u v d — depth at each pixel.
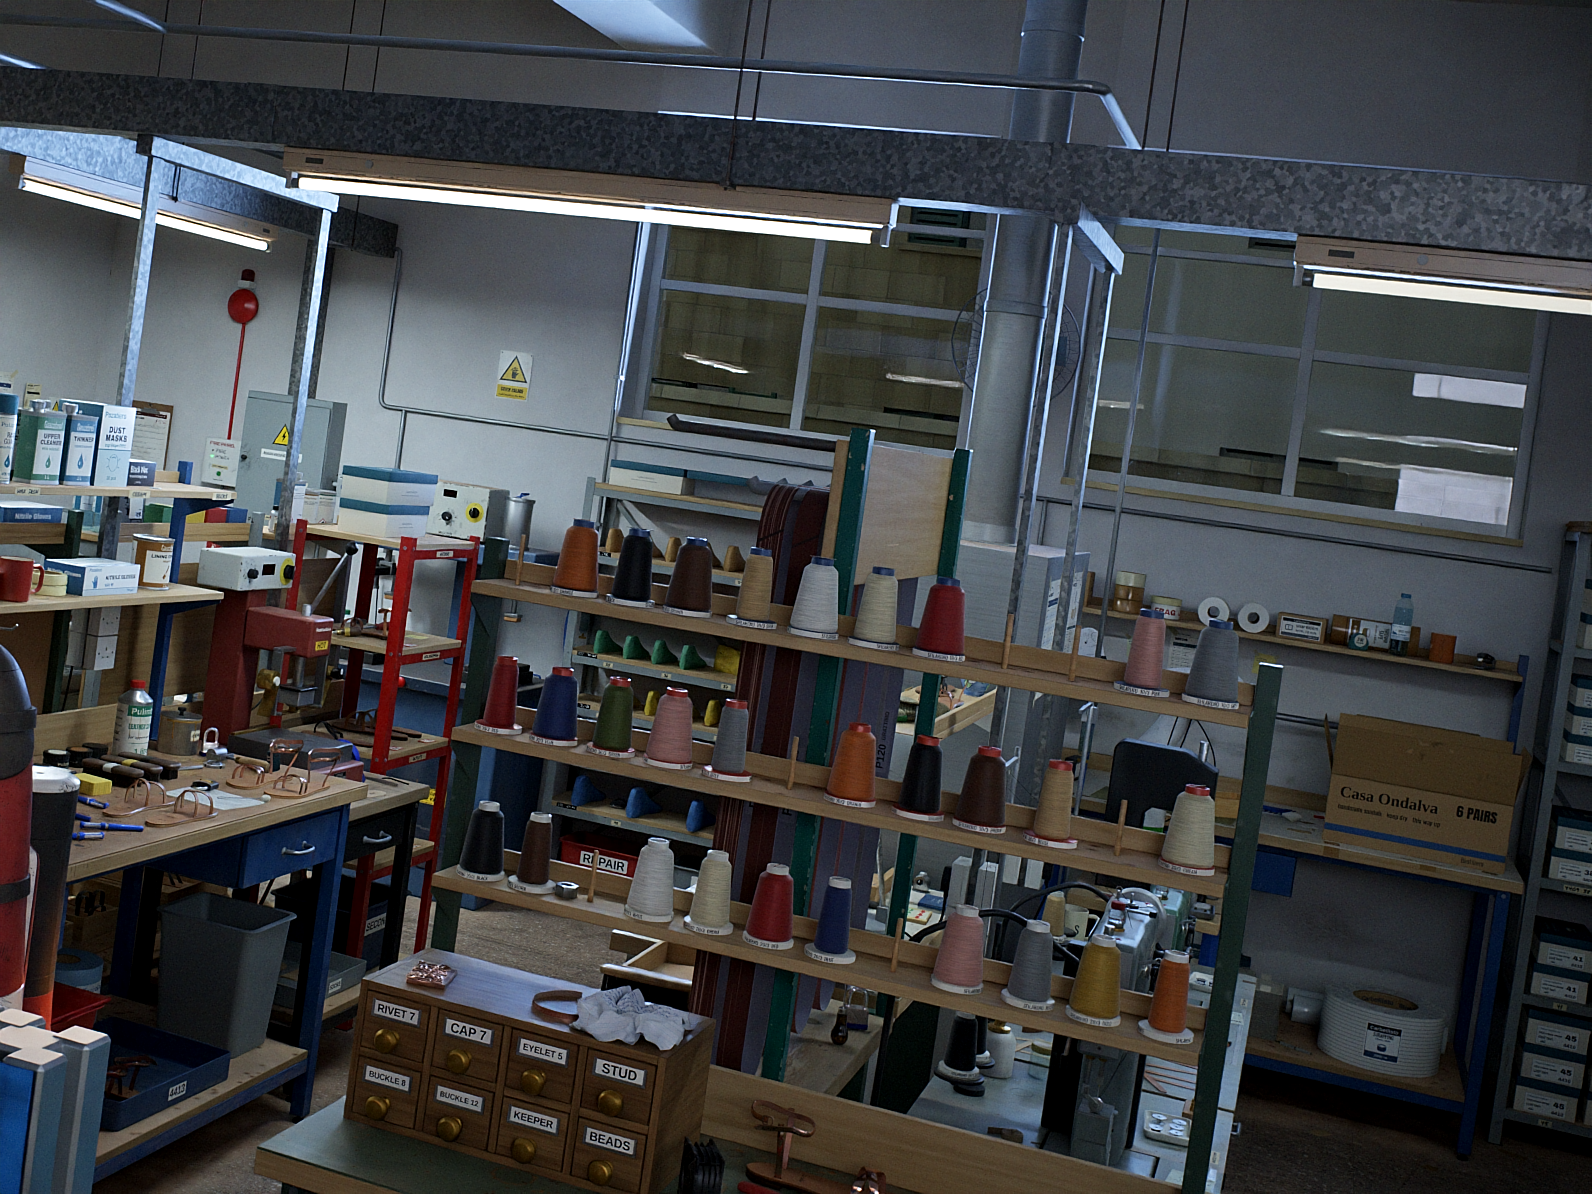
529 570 2.986
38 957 1.947
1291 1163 5.810
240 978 4.895
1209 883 2.493
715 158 4.405
